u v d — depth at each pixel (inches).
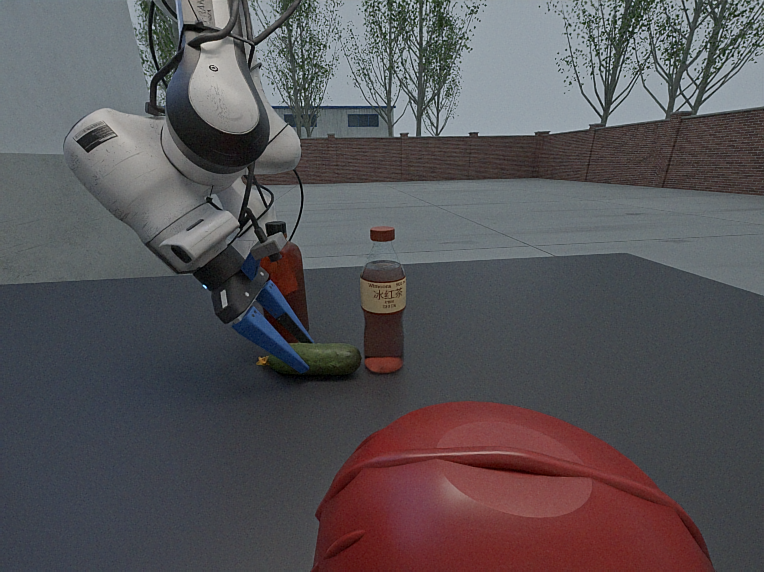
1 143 64.04
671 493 12.41
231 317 15.75
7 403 17.85
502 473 6.91
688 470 13.31
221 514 11.98
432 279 35.15
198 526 11.60
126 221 14.64
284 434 15.46
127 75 106.27
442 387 18.44
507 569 5.55
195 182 16.09
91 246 85.87
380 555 6.20
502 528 5.97
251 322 16.06
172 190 14.70
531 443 7.62
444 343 22.85
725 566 10.18
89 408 17.36
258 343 16.90
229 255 16.35
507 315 26.75
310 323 26.06
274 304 19.27
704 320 25.32
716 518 11.53
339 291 32.38
